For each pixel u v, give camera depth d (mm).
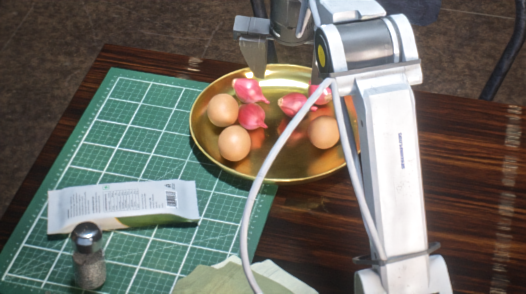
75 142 1640
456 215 1544
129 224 1497
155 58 1808
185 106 1710
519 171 1616
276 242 1496
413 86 2998
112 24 3191
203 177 1588
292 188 1578
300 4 1486
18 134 2811
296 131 1667
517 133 1682
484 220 1537
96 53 3082
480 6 3303
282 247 1490
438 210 1550
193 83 1755
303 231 1513
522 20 2030
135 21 3205
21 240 1485
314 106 1714
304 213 1540
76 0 3281
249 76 1749
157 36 3150
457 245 1499
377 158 1191
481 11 3282
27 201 1547
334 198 1565
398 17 1246
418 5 2087
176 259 1465
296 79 1754
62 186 1567
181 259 1465
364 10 1250
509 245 1501
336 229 1518
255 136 1656
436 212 1547
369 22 1241
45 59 3055
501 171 1616
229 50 3106
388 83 1204
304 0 1342
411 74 1220
